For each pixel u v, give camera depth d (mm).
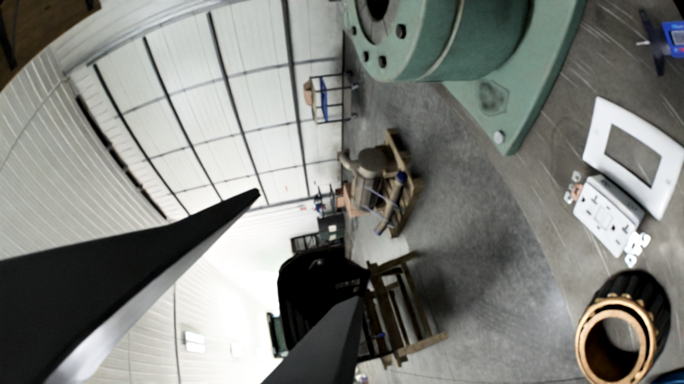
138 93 3449
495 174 1343
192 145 4853
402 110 2470
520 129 243
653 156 85
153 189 5569
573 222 201
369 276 2889
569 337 781
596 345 137
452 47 193
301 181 6765
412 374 3526
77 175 3035
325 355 60
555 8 128
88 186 3369
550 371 867
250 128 4985
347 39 3743
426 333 2328
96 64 2569
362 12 286
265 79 4180
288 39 3607
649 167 92
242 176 6047
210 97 4124
